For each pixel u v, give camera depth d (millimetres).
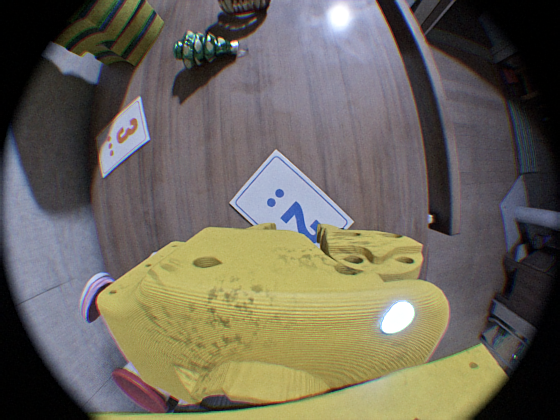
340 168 157
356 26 140
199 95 159
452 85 812
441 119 155
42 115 98
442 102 151
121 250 183
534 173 774
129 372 133
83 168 175
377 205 158
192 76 158
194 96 160
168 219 173
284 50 149
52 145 121
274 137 159
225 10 137
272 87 154
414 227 157
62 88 117
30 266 86
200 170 166
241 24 148
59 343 90
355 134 154
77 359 104
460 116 832
